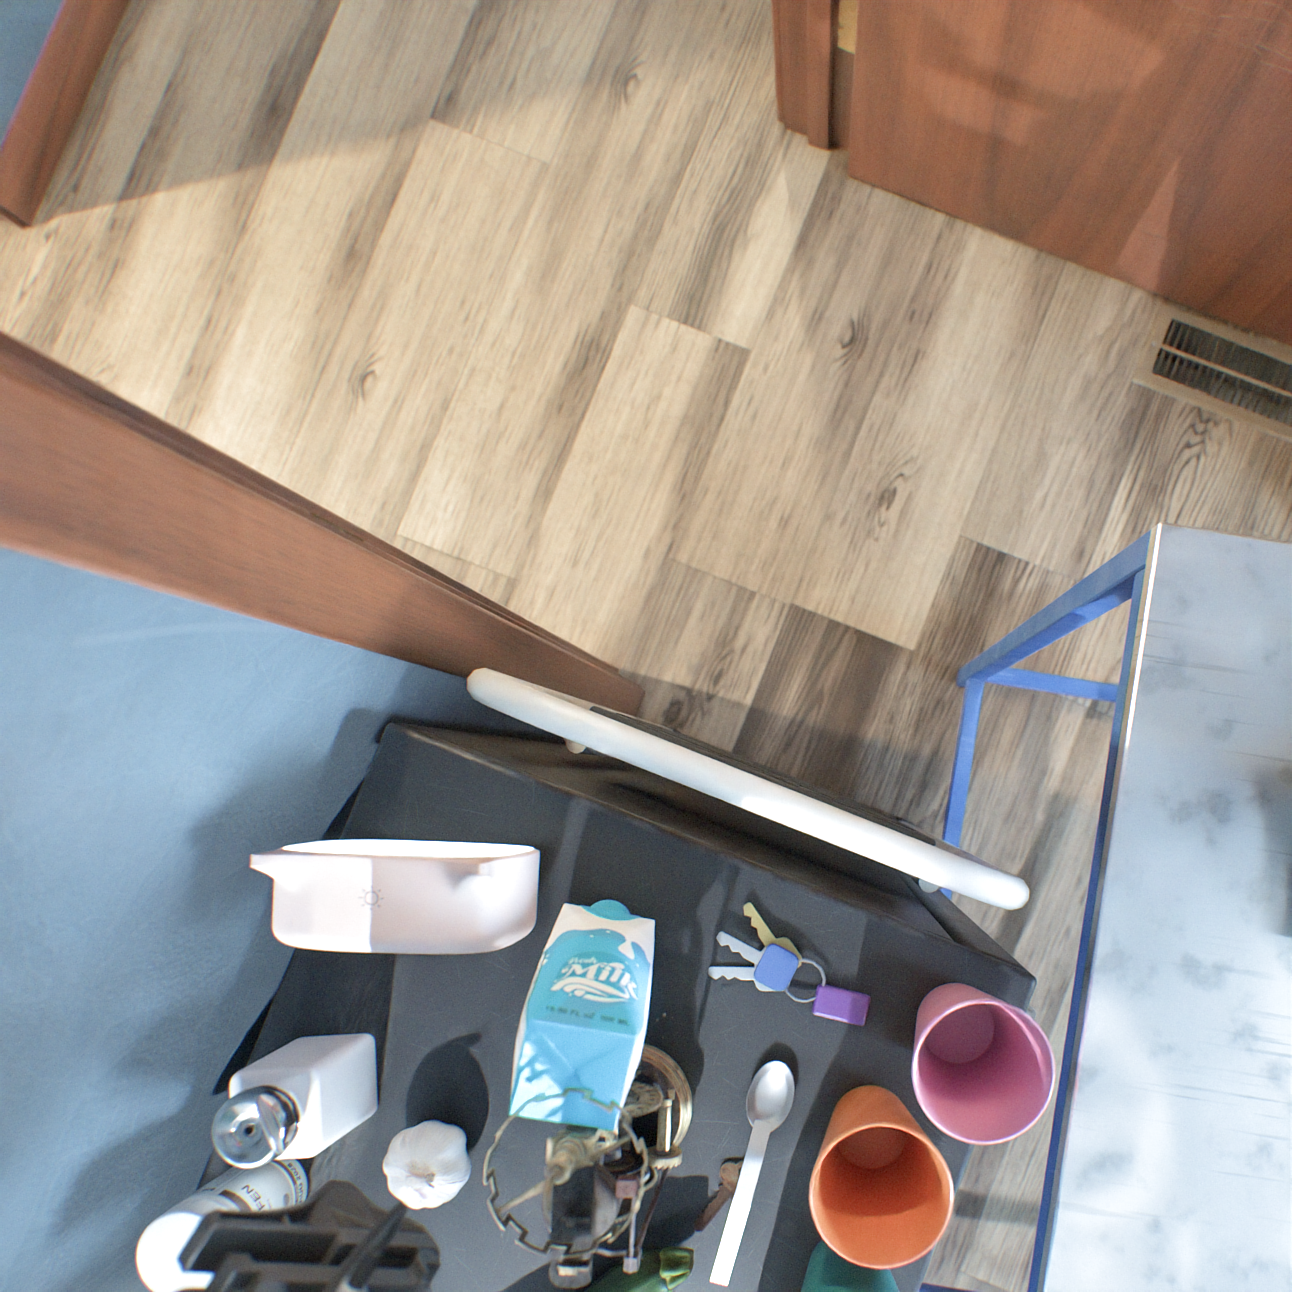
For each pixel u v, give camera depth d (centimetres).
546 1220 47.3
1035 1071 52.6
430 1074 60.9
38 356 37.0
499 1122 60.8
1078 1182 59.5
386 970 61.2
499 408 148.5
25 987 44.0
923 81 123.6
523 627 89.1
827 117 142.2
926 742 146.8
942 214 149.7
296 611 50.7
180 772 48.8
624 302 149.1
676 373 148.8
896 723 146.9
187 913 54.2
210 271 149.2
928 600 147.6
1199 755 60.4
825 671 147.2
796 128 149.1
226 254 149.3
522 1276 60.5
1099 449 148.4
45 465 33.1
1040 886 146.0
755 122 150.2
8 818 39.3
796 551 147.8
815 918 61.3
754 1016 61.1
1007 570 147.7
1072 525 148.0
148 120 150.1
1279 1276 59.3
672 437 148.4
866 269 149.4
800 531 147.9
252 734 53.7
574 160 149.9
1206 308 146.6
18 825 39.9
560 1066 46.5
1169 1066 59.7
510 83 150.3
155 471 37.9
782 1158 60.8
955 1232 144.2
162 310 149.0
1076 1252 59.3
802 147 150.0
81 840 43.9
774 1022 61.1
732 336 149.0
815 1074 61.0
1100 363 148.9
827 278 149.3
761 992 61.2
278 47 150.5
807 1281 55.4
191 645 46.0
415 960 61.2
